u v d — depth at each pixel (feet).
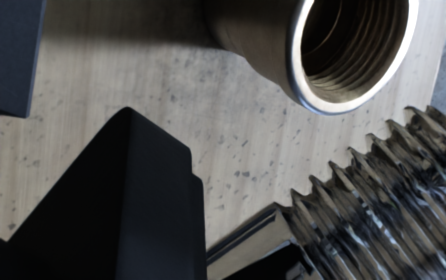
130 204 0.177
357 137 0.935
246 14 0.696
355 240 0.213
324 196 0.225
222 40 0.754
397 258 0.211
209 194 0.834
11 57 0.541
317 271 0.214
